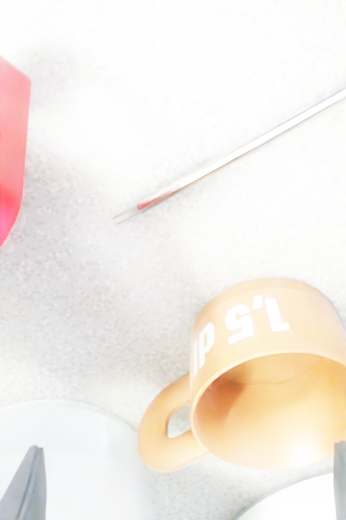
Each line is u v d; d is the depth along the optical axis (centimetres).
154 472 49.1
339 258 40.5
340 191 38.2
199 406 41.1
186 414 46.3
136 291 41.0
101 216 38.3
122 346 43.1
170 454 41.1
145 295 41.2
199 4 32.8
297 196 38.2
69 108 35.0
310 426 42.5
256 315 38.8
